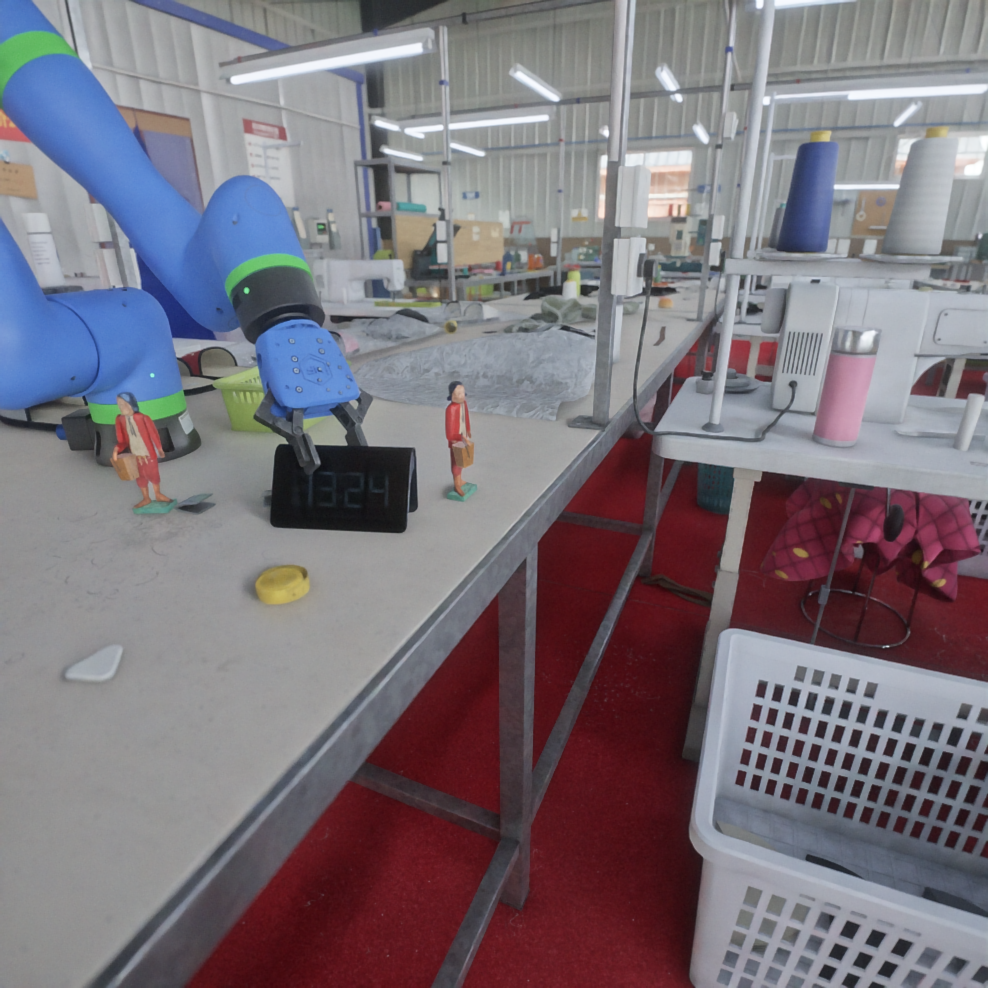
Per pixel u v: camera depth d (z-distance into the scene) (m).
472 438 0.974
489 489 0.772
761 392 1.308
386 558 0.604
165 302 4.698
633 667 1.579
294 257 0.679
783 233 0.875
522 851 0.931
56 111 0.689
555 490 0.774
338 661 0.454
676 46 8.572
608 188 0.881
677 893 1.017
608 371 0.988
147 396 0.845
